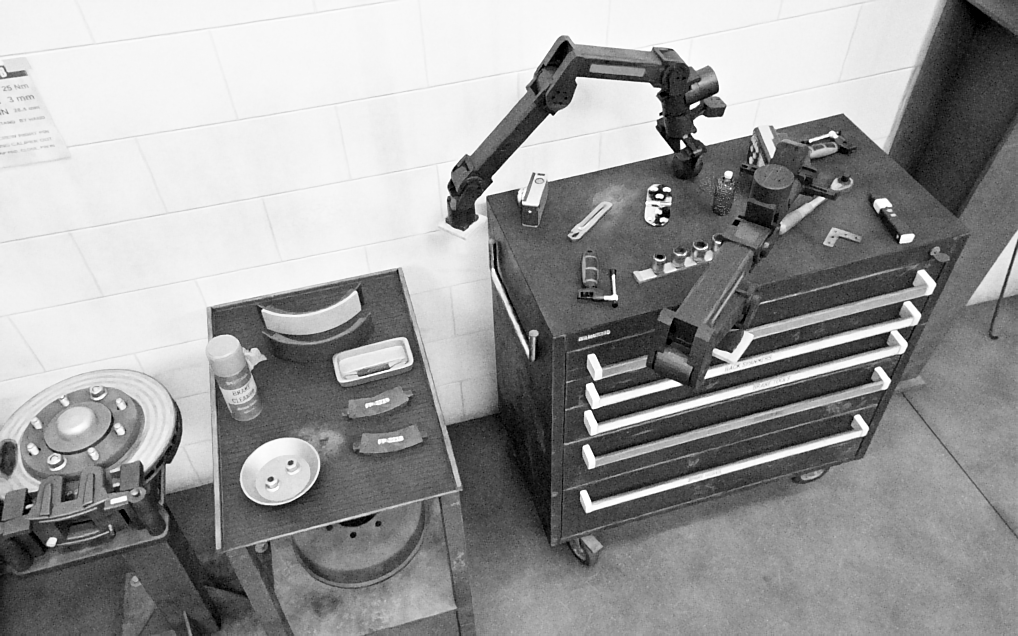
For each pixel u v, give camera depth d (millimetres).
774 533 2458
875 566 2384
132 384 1838
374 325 1982
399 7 1749
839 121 2111
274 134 1877
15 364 2147
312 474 1689
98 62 1683
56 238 1928
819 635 2263
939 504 2504
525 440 2254
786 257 1800
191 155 1864
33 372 2178
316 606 2075
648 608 2324
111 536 1630
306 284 2196
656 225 1879
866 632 2265
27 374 2178
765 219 1456
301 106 1846
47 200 1859
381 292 2054
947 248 1845
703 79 1807
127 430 1727
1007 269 2920
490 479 2615
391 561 2082
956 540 2429
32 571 1650
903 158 2365
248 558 1681
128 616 2374
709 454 2174
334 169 1976
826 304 1865
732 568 2392
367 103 1880
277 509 1663
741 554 2418
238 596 2317
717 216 1898
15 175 1804
